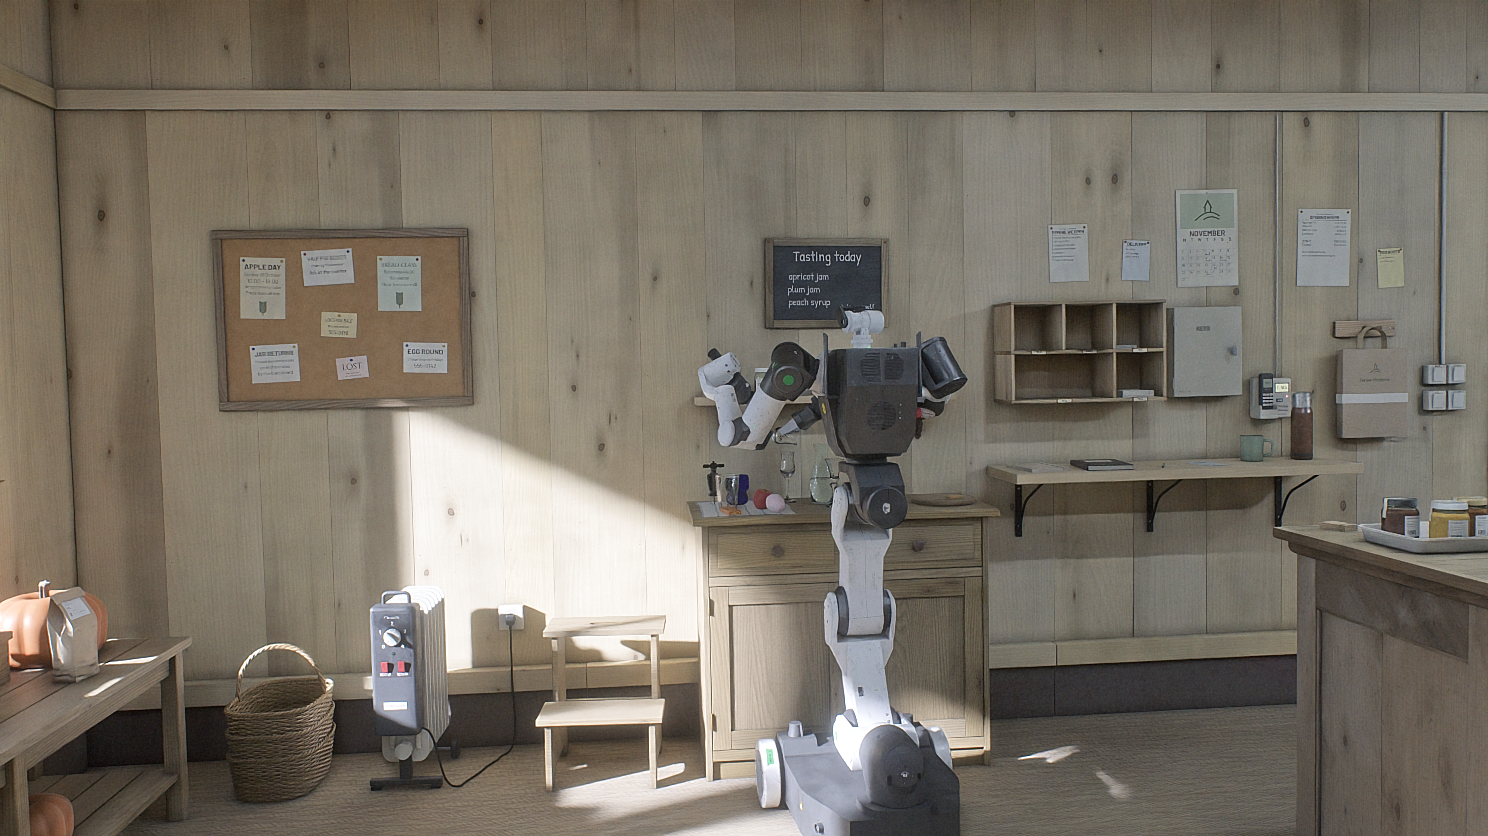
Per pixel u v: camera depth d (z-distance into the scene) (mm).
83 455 3816
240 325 3833
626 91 3919
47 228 3694
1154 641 4163
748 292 4011
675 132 3960
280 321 3845
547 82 3909
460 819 3333
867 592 3210
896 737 2928
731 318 4010
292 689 3865
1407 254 4248
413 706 3480
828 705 3623
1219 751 3769
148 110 3785
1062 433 4148
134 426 3827
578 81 3919
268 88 3819
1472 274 4278
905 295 4068
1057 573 4171
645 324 3981
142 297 3811
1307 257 4207
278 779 3668
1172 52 4123
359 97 3832
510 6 3885
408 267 3878
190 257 3820
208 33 3792
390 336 3883
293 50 3821
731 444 3210
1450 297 4273
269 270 3834
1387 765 2442
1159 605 4217
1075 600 4183
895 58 4024
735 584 3569
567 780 3627
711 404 3851
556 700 3708
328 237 3841
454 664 3971
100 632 3189
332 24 3830
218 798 3535
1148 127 4127
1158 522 4201
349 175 3858
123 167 3785
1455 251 4267
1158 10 4110
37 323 3618
